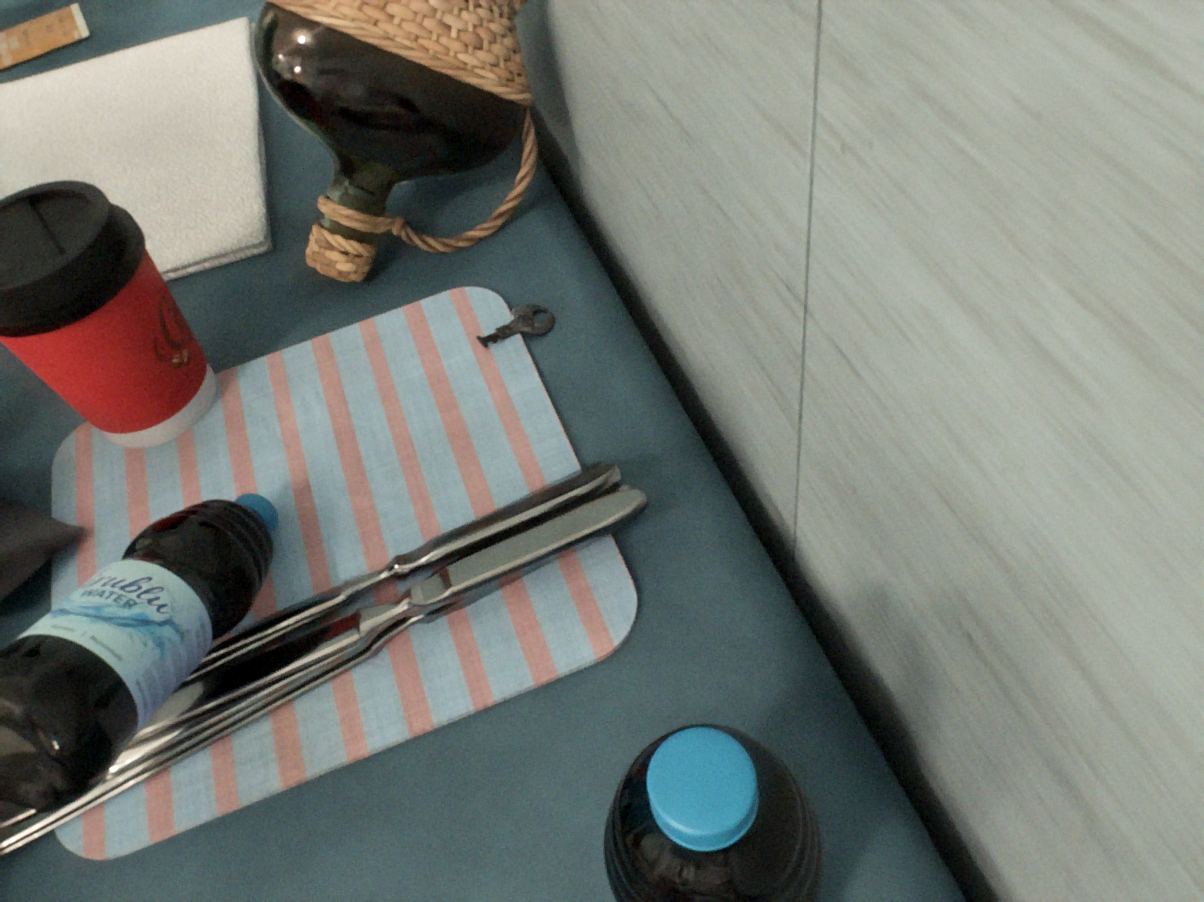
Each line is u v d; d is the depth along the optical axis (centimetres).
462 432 49.4
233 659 42.1
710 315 45.4
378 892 36.7
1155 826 23.8
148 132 70.4
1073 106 17.4
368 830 38.2
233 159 66.3
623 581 42.8
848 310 30.1
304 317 57.1
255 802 39.5
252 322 57.5
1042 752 28.3
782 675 39.6
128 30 82.6
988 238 21.4
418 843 37.6
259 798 39.4
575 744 39.1
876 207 25.9
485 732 39.9
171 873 38.3
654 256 51.7
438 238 58.3
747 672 39.9
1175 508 18.7
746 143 33.1
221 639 42.7
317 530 47.0
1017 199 19.9
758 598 42.1
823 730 38.2
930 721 36.7
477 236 58.4
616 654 41.2
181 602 37.5
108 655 34.0
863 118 24.8
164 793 39.9
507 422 49.4
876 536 35.0
